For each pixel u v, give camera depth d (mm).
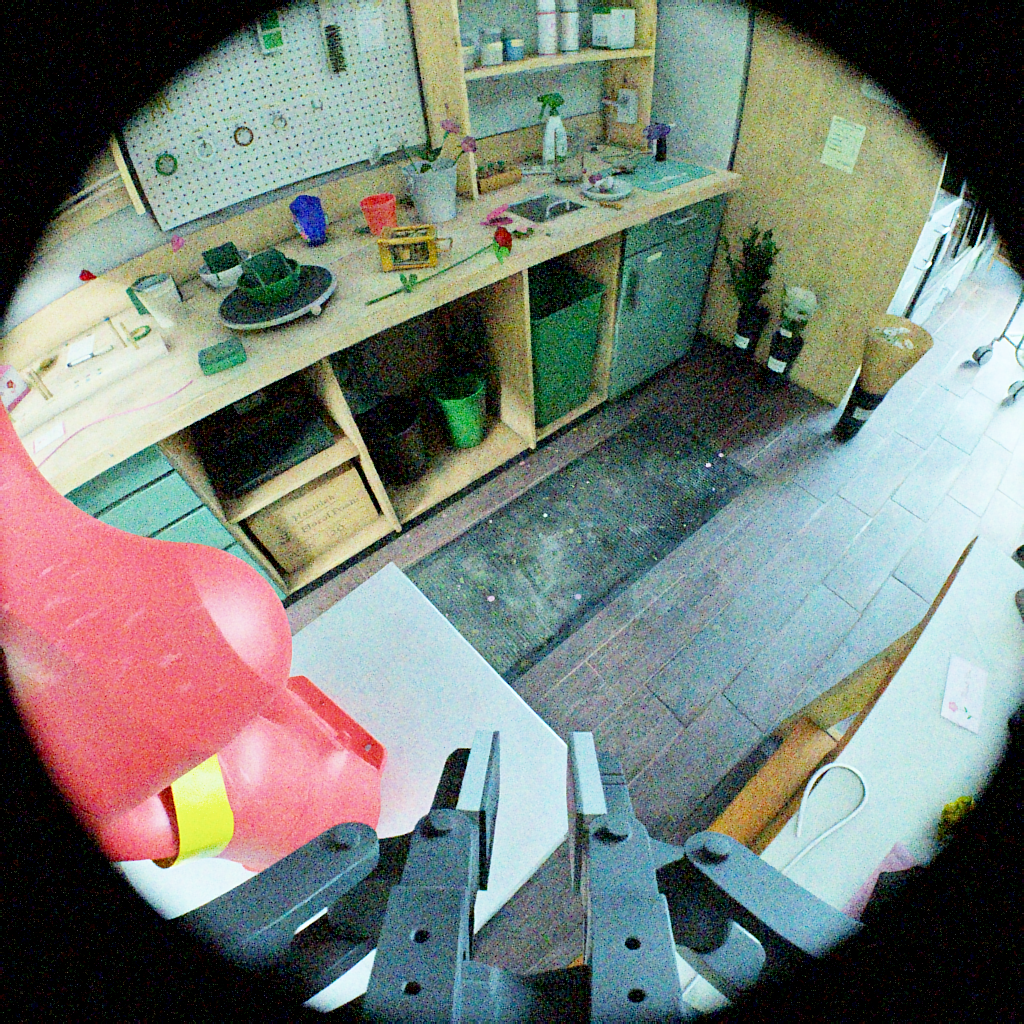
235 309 1069
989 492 1735
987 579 590
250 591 229
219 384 950
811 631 1453
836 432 1992
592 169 1664
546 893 1079
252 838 297
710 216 1703
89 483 911
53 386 1027
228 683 206
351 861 81
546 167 1673
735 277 2162
